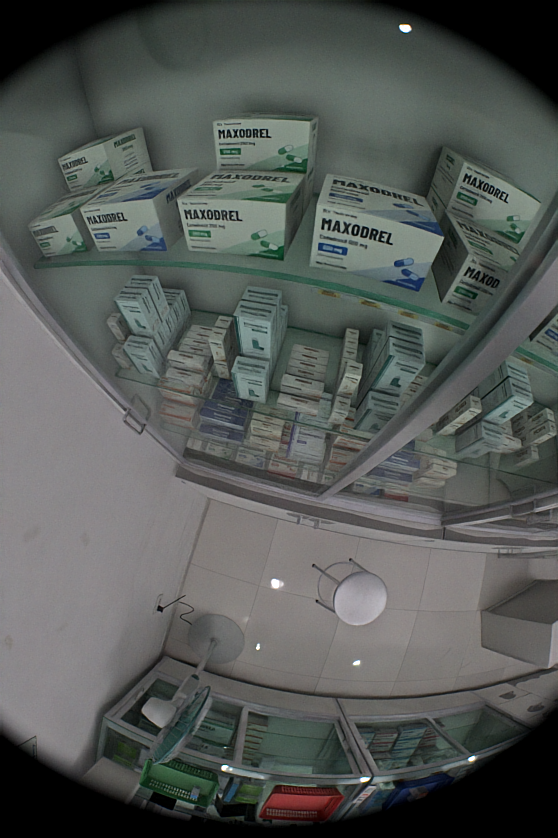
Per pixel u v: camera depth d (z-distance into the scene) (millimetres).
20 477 376
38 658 350
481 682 1030
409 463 702
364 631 1417
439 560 1602
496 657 1118
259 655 1368
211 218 216
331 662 1324
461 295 204
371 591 1075
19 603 341
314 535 1748
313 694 1206
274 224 209
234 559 1682
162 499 1069
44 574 432
